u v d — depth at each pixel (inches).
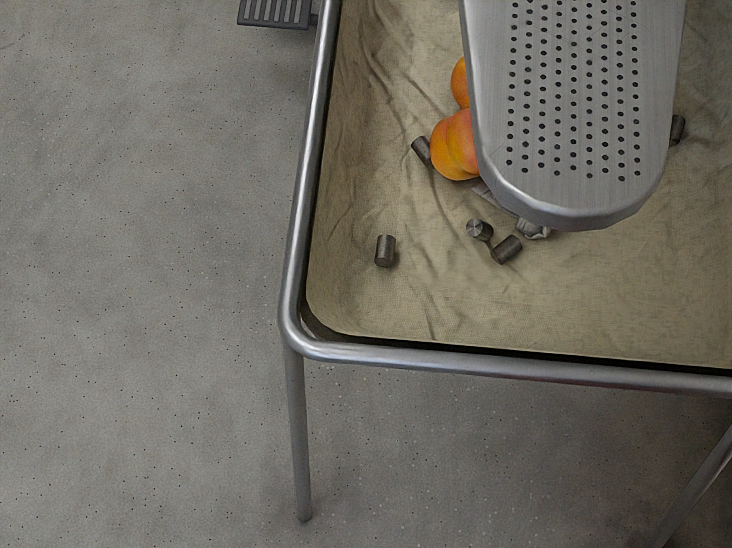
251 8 79.71
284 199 79.35
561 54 38.60
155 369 73.17
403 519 68.86
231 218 78.56
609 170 36.43
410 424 71.72
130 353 73.67
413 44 57.86
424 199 53.53
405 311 50.50
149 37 85.86
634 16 39.42
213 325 74.71
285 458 70.53
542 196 35.96
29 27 86.11
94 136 81.56
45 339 74.03
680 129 54.70
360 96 54.85
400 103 56.00
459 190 53.80
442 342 47.27
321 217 49.17
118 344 73.95
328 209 49.94
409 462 70.55
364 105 55.19
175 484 69.63
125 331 74.40
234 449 70.74
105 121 82.18
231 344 74.09
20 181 79.67
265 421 71.64
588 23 39.25
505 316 50.54
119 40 85.68
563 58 38.52
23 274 76.23
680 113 55.94
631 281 51.67
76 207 78.75
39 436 70.92
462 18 39.74
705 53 57.29
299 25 79.08
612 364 49.46
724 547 68.39
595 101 37.70
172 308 75.24
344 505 69.20
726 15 56.68
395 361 45.48
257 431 71.32
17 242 77.37
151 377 72.91
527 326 50.22
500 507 69.31
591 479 70.24
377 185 53.52
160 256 77.06
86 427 71.25
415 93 56.42
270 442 71.00
